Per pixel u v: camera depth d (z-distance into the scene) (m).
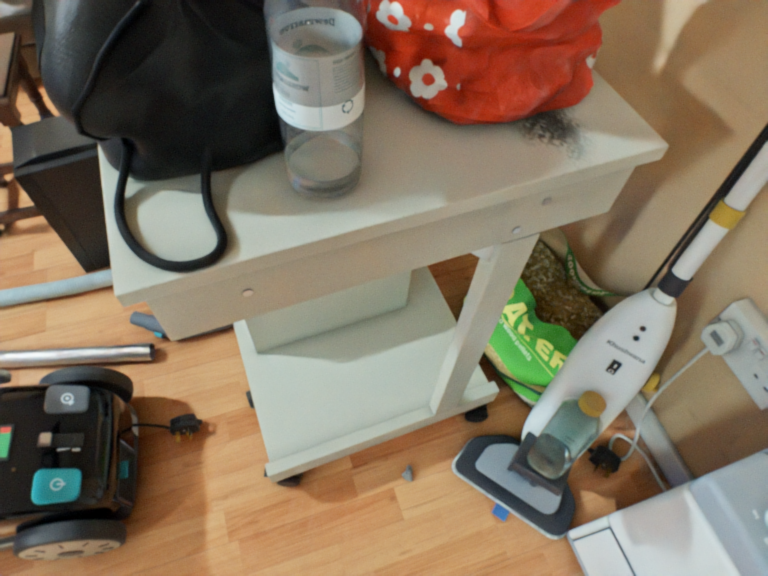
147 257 0.374
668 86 0.825
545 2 0.372
